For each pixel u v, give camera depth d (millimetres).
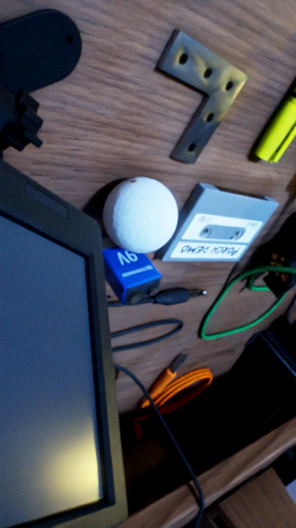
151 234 215
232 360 609
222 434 706
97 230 171
